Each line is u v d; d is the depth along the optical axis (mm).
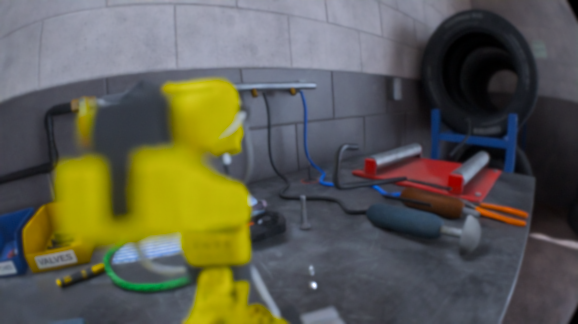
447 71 1308
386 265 327
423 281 279
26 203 436
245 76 762
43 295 235
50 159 428
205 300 149
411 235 394
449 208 413
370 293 277
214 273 175
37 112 434
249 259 197
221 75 717
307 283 299
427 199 455
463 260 299
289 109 875
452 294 242
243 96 771
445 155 1806
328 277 319
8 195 395
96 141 70
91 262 351
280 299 285
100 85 528
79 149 521
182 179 65
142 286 290
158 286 294
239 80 753
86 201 61
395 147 1309
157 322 241
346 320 240
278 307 271
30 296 219
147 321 240
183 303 277
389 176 690
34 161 445
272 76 816
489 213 395
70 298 250
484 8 1990
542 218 1582
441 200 431
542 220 1552
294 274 332
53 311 212
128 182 68
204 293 162
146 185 64
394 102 1248
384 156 728
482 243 325
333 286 300
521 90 833
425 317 220
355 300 269
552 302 666
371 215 432
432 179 626
